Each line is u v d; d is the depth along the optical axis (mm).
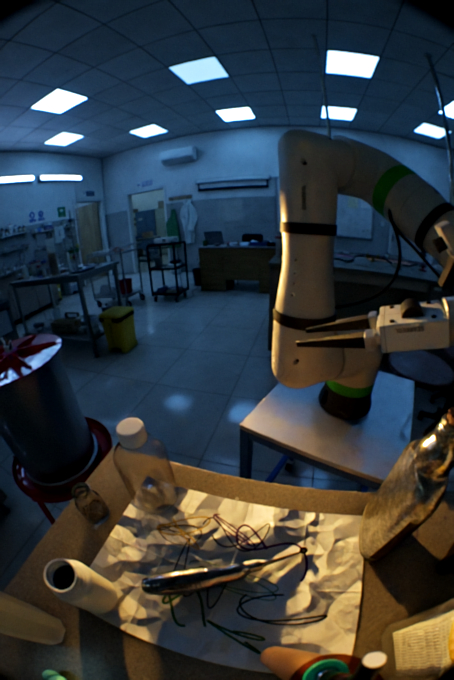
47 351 748
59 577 156
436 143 2912
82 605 133
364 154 338
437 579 145
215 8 799
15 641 83
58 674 64
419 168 3456
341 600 166
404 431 559
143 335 2888
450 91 1142
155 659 117
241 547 244
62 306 4300
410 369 1007
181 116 3452
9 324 1728
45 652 88
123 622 152
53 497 782
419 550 190
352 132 3597
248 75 2095
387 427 583
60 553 216
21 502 1000
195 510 292
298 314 458
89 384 2048
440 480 147
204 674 104
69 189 4597
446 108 1566
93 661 99
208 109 3231
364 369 566
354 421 620
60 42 819
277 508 288
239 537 256
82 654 103
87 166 4865
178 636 145
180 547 245
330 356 507
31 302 3807
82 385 2035
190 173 4966
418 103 1802
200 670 108
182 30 1109
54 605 150
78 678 71
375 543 185
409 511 151
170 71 1904
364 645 108
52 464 762
